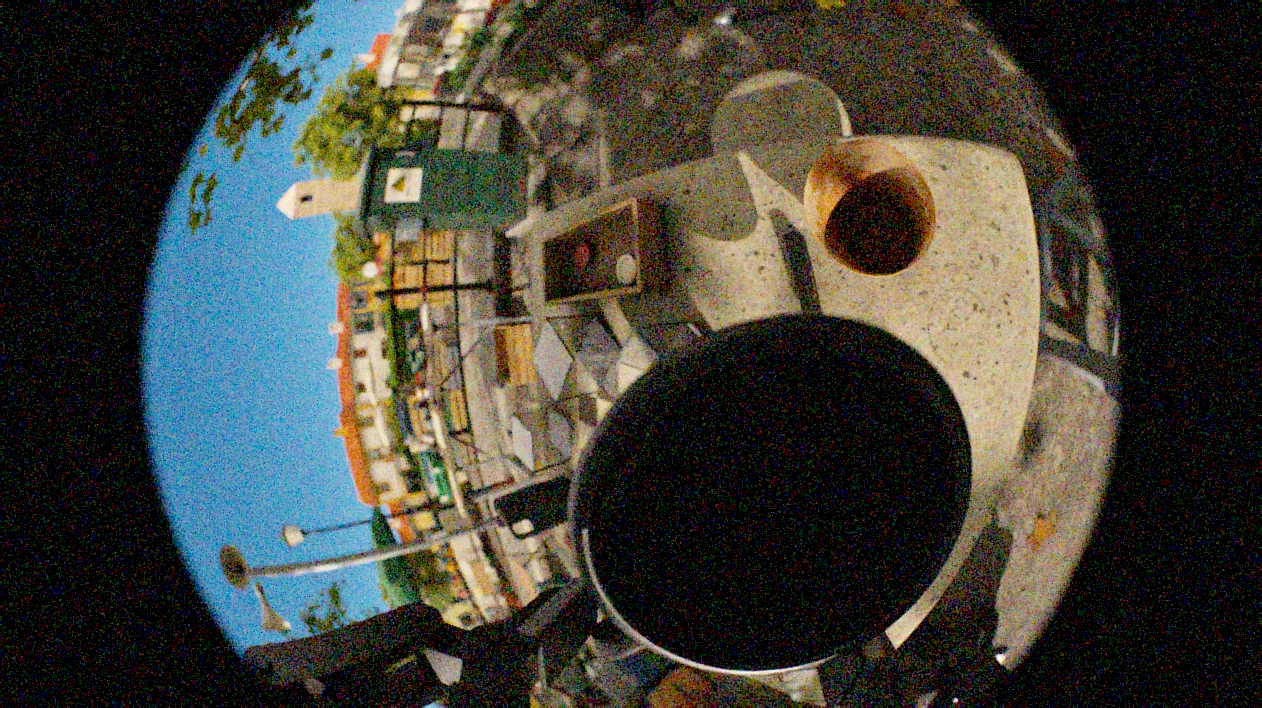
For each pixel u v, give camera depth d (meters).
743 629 0.059
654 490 0.094
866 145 0.114
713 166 0.281
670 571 0.076
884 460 0.070
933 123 0.424
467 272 2.948
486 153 1.584
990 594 0.314
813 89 0.383
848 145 0.121
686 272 0.330
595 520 0.057
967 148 0.100
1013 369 0.109
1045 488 0.248
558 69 1.429
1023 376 0.101
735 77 0.860
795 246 0.217
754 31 0.716
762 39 0.713
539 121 1.893
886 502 0.063
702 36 0.880
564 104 1.650
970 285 0.134
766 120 0.476
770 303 0.268
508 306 2.505
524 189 1.806
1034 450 0.318
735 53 0.816
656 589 0.067
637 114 1.245
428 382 1.792
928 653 0.434
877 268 0.190
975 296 0.132
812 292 0.221
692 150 1.087
